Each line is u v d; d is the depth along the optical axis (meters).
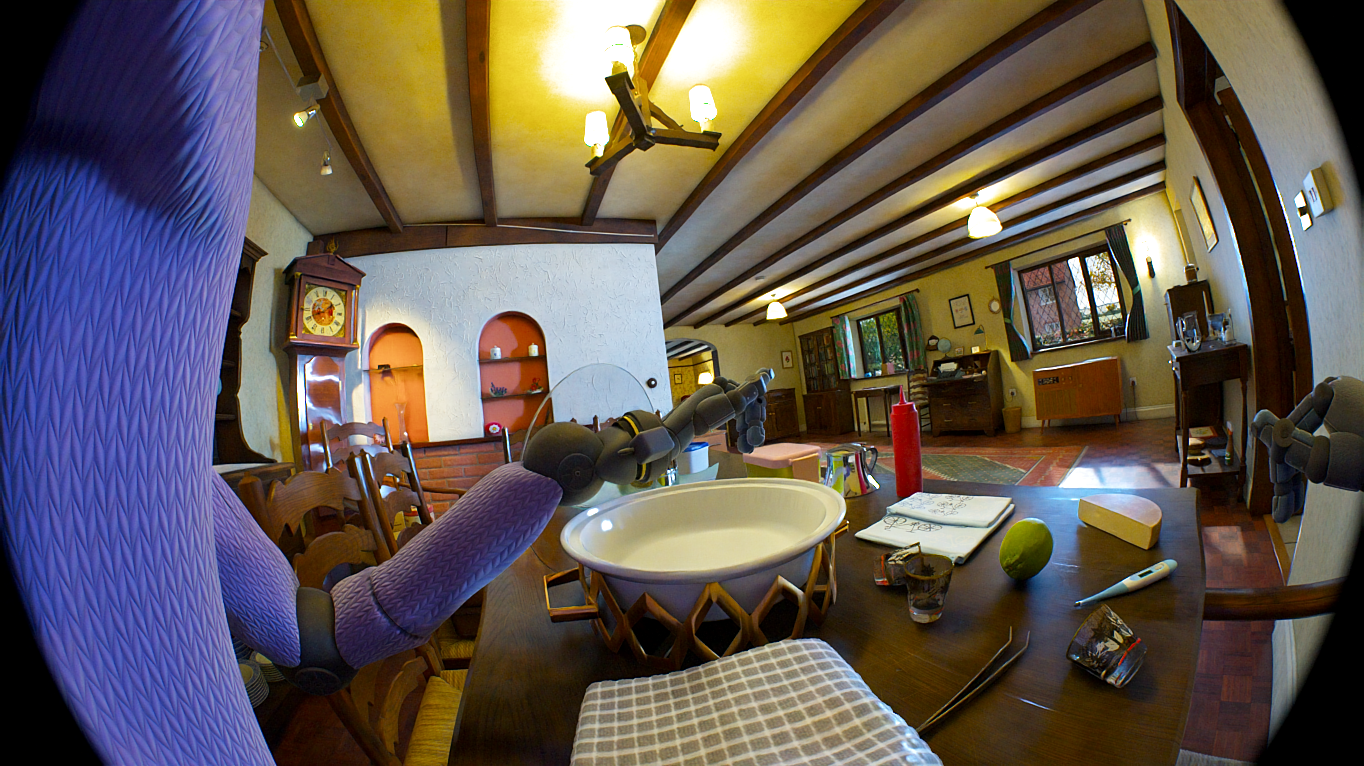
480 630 0.336
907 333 5.112
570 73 1.233
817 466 0.630
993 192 2.348
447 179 1.729
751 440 0.363
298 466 1.357
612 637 0.306
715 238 3.188
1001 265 3.725
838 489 0.710
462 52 0.978
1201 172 0.584
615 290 2.559
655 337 2.623
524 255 2.353
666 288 4.529
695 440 2.767
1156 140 1.017
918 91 1.374
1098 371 2.432
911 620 0.271
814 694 0.152
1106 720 0.065
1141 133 1.072
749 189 2.392
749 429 0.371
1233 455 0.520
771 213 2.654
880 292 5.777
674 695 0.175
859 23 0.970
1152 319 1.995
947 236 3.388
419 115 1.213
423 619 0.213
